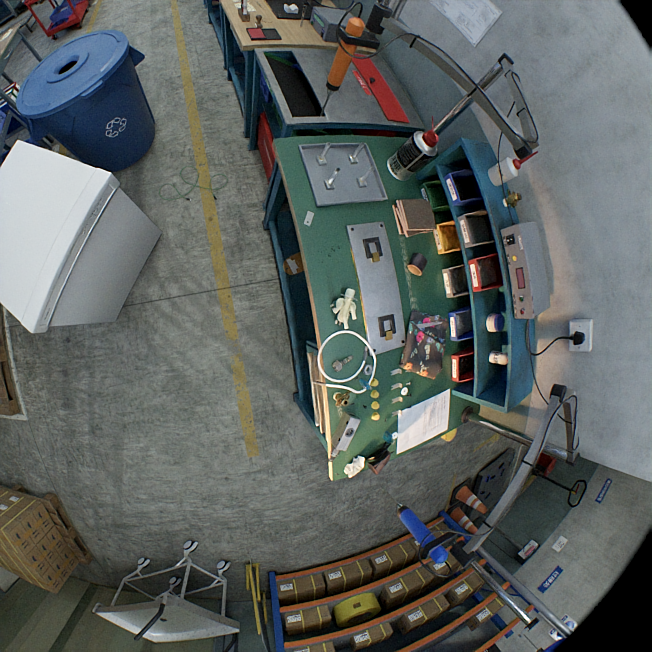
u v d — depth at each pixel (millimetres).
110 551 1518
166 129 1758
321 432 926
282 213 1512
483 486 1272
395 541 1336
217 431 1590
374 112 806
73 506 1570
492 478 1252
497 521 172
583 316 237
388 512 1456
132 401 1626
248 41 869
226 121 1743
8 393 1648
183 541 1518
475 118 516
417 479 1470
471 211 635
